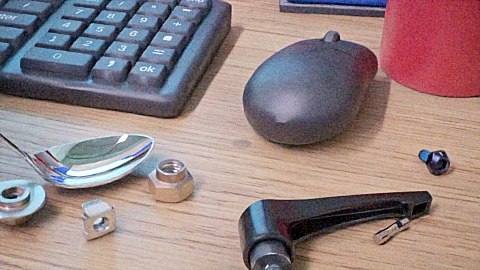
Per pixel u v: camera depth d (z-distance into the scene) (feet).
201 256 1.094
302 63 1.351
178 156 1.310
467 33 1.450
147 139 1.276
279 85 1.318
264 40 1.719
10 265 1.064
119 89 1.412
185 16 1.621
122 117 1.412
